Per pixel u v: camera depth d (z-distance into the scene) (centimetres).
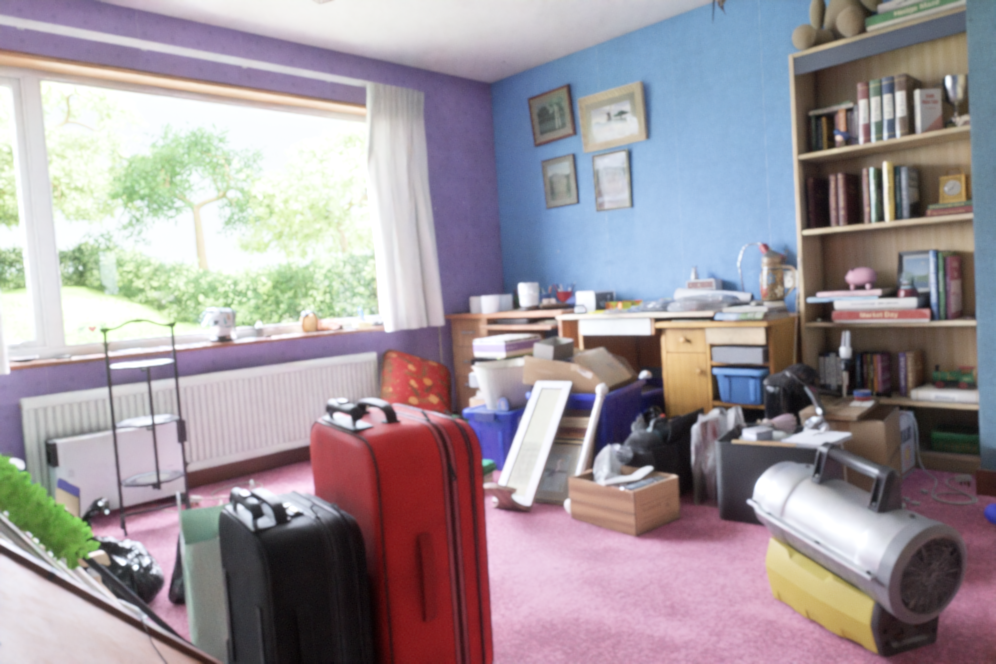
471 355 468.1
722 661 168.0
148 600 217.7
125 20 343.5
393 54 439.3
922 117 300.7
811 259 346.2
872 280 327.6
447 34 411.3
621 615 194.4
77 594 104.2
